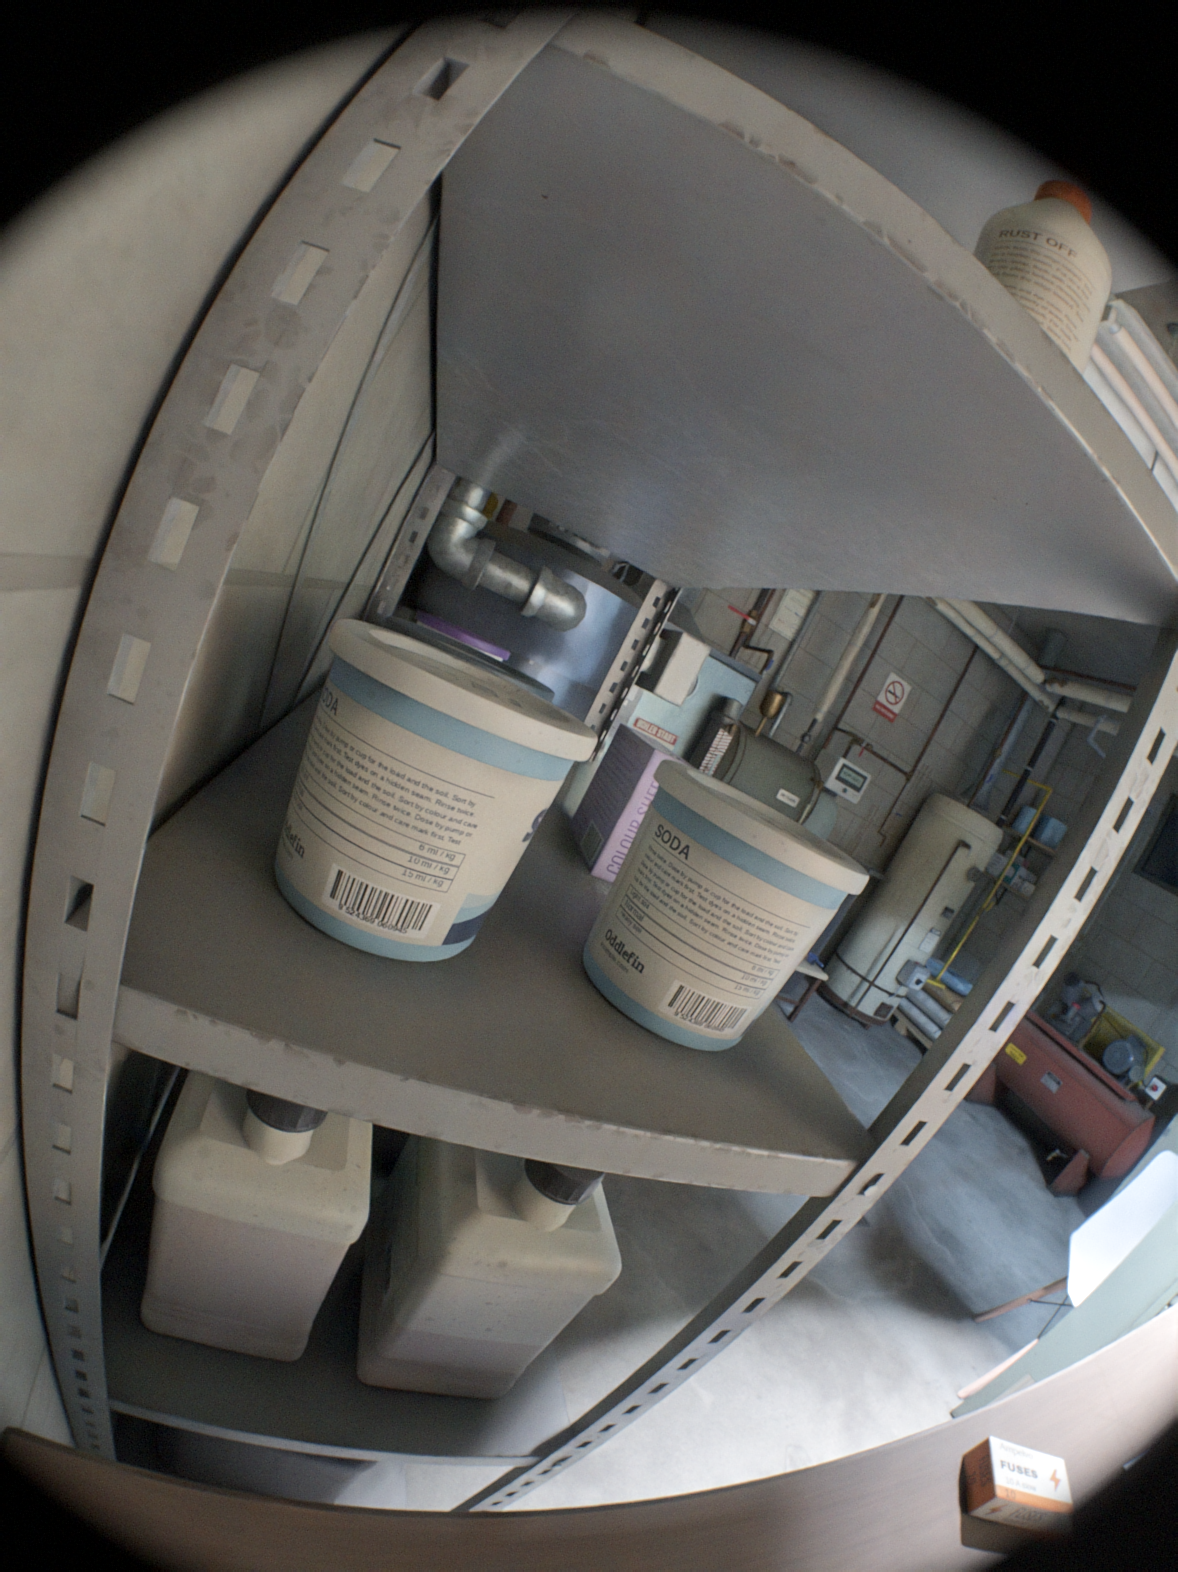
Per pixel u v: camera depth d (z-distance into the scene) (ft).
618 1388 1.372
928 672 11.745
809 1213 1.149
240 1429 1.056
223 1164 1.027
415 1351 1.278
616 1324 3.882
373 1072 0.712
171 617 0.488
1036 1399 0.891
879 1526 0.582
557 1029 0.980
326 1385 1.278
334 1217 1.080
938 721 11.735
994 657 9.852
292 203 0.367
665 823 1.085
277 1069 0.686
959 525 1.013
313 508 1.157
